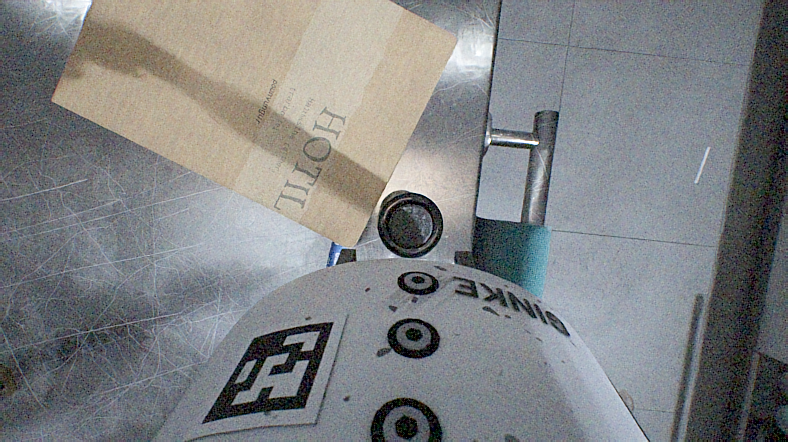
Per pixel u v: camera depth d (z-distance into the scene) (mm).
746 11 1045
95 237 213
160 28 199
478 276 58
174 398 222
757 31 1050
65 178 210
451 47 201
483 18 203
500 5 203
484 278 58
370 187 204
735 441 1117
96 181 210
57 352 219
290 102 203
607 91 1063
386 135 204
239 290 216
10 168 209
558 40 1049
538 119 224
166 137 204
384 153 204
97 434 224
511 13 1042
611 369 1139
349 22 199
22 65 204
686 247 1105
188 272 215
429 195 212
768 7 1044
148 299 216
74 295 216
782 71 1060
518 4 1040
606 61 1055
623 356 1135
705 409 1152
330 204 203
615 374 1140
